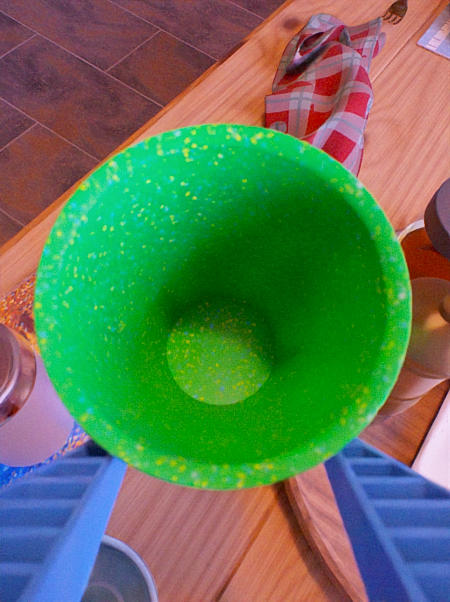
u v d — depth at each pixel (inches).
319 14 23.81
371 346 4.42
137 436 4.09
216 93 21.11
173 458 3.94
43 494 3.71
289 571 12.91
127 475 13.70
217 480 3.84
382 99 21.71
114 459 4.12
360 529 3.37
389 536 2.98
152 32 68.33
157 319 7.23
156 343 7.36
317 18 23.75
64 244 4.33
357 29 23.18
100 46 66.17
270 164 4.79
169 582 12.60
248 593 12.62
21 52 64.41
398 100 21.76
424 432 13.30
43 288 4.19
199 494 13.61
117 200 4.72
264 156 4.71
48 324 4.13
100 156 57.31
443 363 8.61
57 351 4.09
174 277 6.88
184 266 6.78
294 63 21.16
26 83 61.88
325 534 11.95
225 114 20.57
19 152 56.66
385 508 3.35
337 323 5.41
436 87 22.34
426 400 13.73
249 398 7.69
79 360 4.35
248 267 6.96
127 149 4.49
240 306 8.14
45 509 3.35
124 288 5.77
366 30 22.71
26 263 16.57
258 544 13.15
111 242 5.05
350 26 23.96
